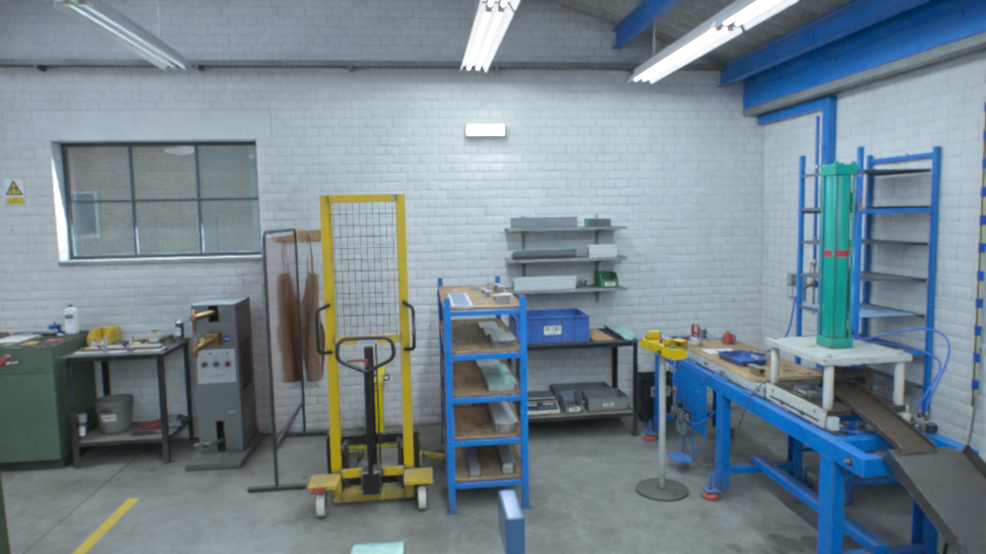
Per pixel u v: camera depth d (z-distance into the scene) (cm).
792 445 422.3
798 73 494.7
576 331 519.1
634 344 525.1
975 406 363.9
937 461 275.3
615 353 584.1
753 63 519.5
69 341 495.4
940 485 264.7
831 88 456.4
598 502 411.8
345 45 536.0
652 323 589.2
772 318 582.2
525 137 560.3
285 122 535.4
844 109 474.7
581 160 568.1
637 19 506.9
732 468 412.0
